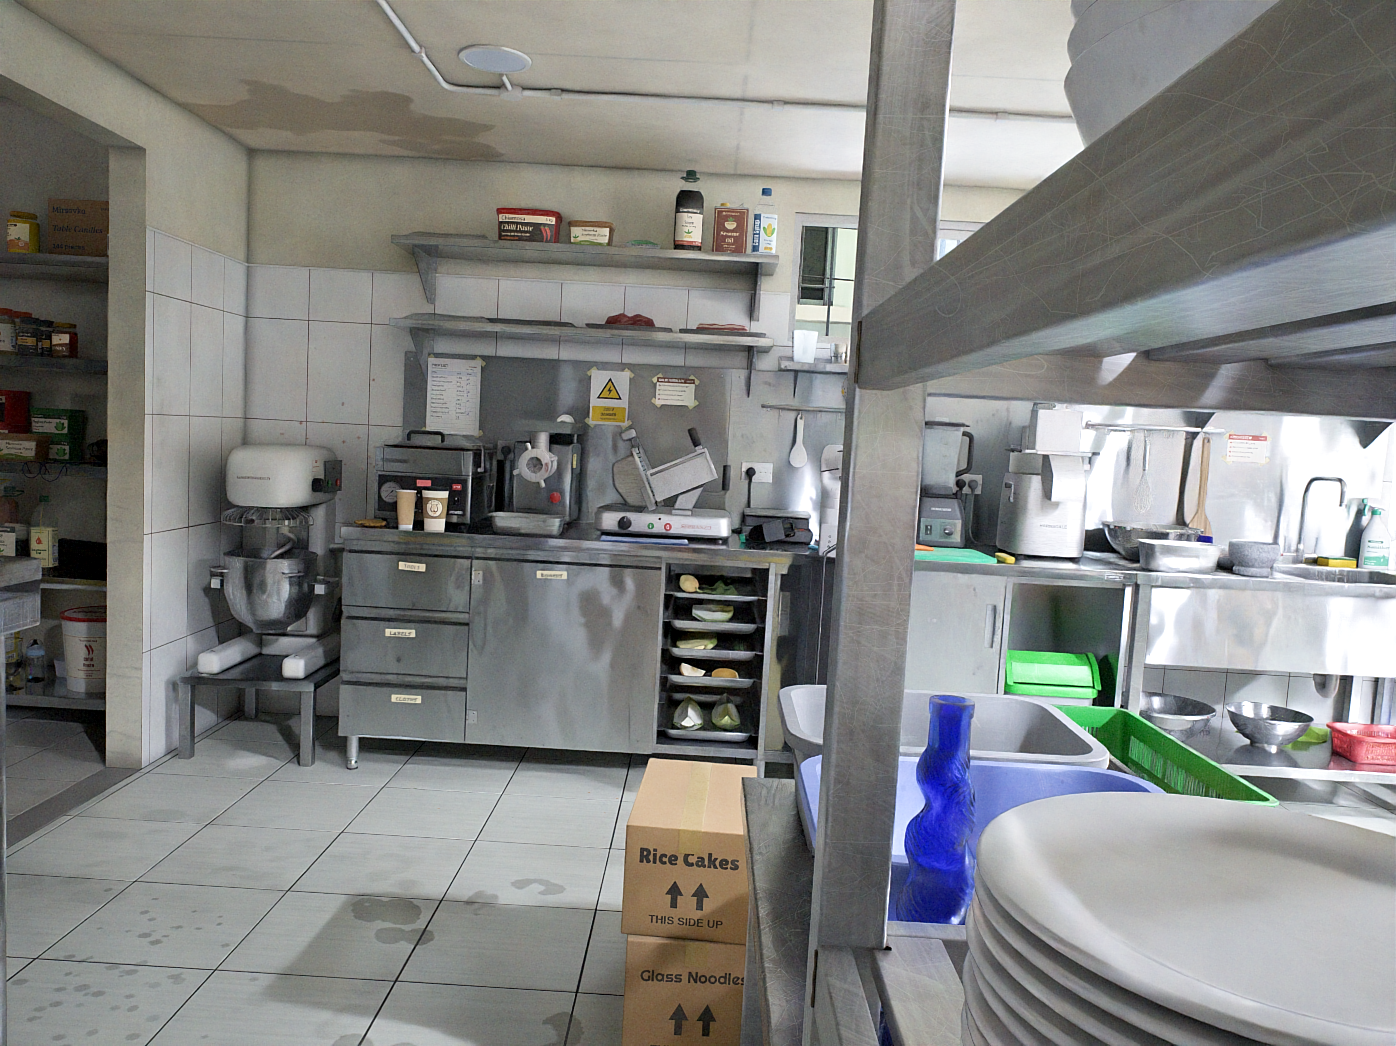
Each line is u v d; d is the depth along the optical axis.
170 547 3.638
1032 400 0.592
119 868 2.765
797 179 4.047
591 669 3.551
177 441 3.645
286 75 3.161
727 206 3.872
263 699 4.268
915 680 3.538
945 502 3.875
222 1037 2.047
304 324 4.129
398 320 3.825
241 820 3.135
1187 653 3.502
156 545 3.543
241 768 3.590
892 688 0.587
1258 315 0.390
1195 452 4.101
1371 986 0.380
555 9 2.549
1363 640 3.487
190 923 2.492
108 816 3.109
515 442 3.827
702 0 2.449
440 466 3.630
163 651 3.631
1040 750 1.390
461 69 3.020
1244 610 3.485
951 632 3.521
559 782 3.629
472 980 2.307
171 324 3.559
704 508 4.156
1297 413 0.589
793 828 1.321
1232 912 0.436
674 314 4.100
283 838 3.020
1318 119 0.143
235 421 4.085
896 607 0.583
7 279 4.137
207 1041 2.031
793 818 1.356
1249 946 0.406
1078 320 0.236
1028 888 0.429
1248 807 0.539
